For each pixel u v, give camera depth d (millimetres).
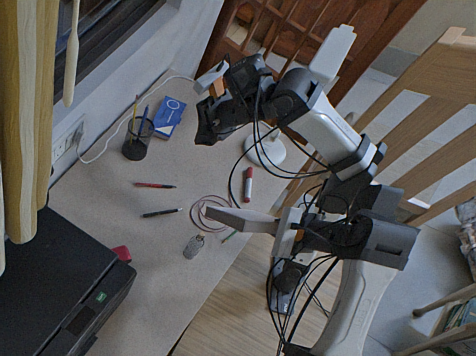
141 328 1174
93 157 1373
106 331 1161
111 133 1416
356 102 2668
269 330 1258
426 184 1625
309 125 878
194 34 1598
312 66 1069
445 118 1445
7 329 977
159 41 1369
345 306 716
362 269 700
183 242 1288
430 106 1433
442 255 2304
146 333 1170
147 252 1264
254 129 852
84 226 1277
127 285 1075
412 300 2191
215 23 1761
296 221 786
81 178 1339
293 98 848
